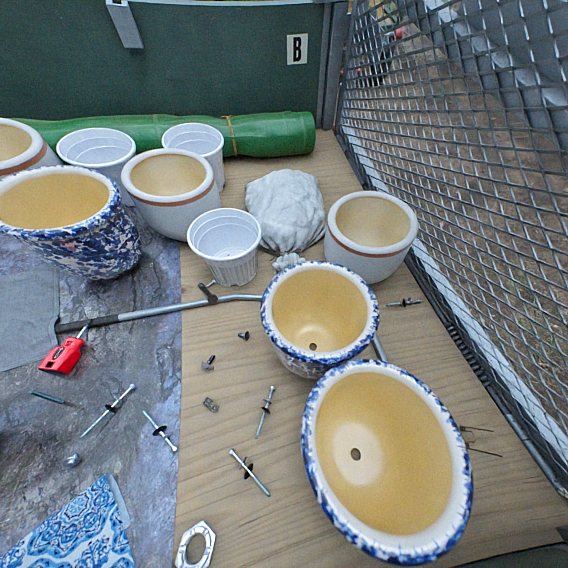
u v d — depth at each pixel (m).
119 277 0.733
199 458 0.526
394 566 0.466
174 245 0.797
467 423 0.570
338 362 0.432
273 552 0.468
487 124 2.185
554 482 0.535
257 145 0.965
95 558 0.467
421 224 1.643
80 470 0.521
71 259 0.612
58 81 0.908
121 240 0.643
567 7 0.444
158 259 0.768
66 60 0.879
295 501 0.497
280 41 0.930
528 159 1.959
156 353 0.626
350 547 0.473
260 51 0.935
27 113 0.953
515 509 0.510
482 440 0.557
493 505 0.510
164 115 0.940
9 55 0.862
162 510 0.491
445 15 0.599
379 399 0.504
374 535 0.329
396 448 0.512
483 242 1.572
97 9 0.821
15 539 0.483
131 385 0.581
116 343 0.638
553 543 0.502
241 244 0.766
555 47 0.421
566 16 0.445
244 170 0.995
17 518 0.494
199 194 0.679
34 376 0.603
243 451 0.531
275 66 0.970
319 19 0.918
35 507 0.500
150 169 0.765
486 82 0.515
